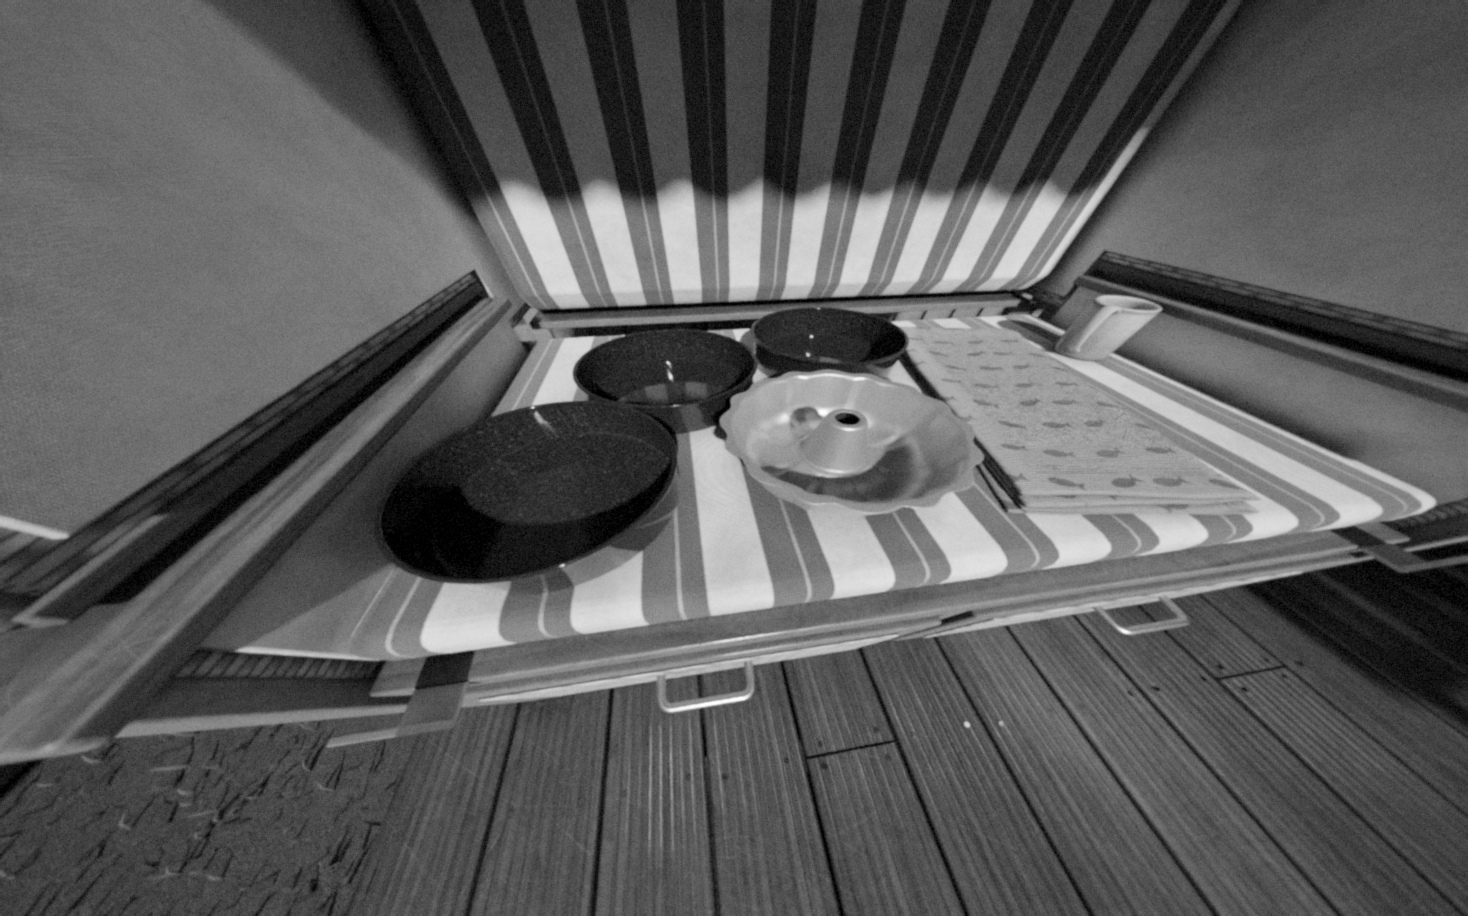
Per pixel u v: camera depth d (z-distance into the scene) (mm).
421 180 449
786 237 613
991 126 527
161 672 170
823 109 486
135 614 181
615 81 438
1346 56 408
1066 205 635
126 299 196
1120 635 675
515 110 446
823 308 653
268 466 264
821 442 367
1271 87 460
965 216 626
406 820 485
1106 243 659
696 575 305
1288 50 444
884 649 653
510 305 572
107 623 177
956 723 569
